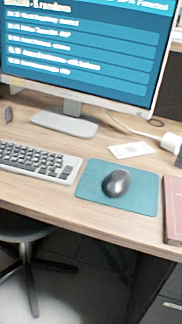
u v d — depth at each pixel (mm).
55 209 543
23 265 1129
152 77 696
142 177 670
